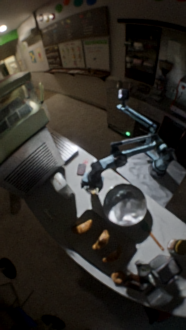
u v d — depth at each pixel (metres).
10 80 0.308
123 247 0.576
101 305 0.797
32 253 1.263
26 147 0.539
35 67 3.102
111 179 0.818
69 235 0.639
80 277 1.082
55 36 1.566
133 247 0.561
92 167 0.455
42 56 2.425
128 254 0.541
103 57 1.601
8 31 1.435
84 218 0.691
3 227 1.460
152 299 0.285
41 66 2.878
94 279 1.059
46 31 1.480
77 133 2.379
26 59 2.957
